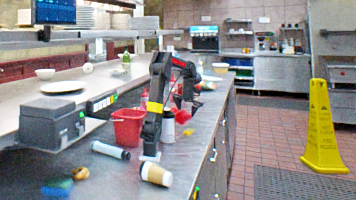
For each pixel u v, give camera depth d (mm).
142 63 3023
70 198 990
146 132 1314
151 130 1294
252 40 7334
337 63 4614
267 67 6515
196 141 1485
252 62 7273
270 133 4221
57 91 1545
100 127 1723
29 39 1322
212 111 2030
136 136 1407
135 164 1237
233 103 3665
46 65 4749
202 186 1383
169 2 8361
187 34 8083
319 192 2681
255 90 7231
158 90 1338
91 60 9456
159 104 1329
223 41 7646
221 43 7666
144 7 9116
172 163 1242
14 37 1239
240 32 7287
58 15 1376
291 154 3503
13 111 1237
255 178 2938
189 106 2173
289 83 6309
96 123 1193
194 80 1547
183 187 1050
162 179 1046
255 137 4072
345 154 3482
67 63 5290
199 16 7958
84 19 1915
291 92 6901
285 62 6362
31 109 976
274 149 3655
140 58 3586
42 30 1388
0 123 1075
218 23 7725
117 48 7070
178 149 1387
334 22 4988
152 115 1318
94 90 1658
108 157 1310
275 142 3882
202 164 1256
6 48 1356
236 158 3414
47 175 1152
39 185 1077
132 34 2425
